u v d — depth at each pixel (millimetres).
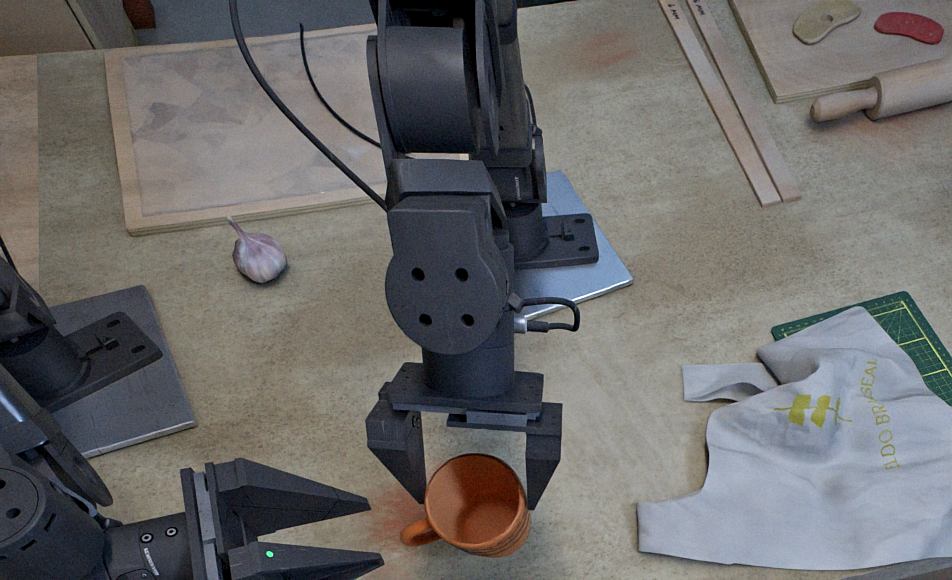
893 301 929
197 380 864
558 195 995
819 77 1097
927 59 1112
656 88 1104
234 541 562
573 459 827
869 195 1013
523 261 929
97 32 2039
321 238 965
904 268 957
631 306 927
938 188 1018
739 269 956
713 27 1154
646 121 1074
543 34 1151
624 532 786
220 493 560
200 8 2469
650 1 1188
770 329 913
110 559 536
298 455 823
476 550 608
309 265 945
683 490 811
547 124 1068
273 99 476
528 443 529
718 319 920
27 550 474
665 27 1162
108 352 853
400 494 803
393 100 430
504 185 829
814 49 1123
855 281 947
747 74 1118
